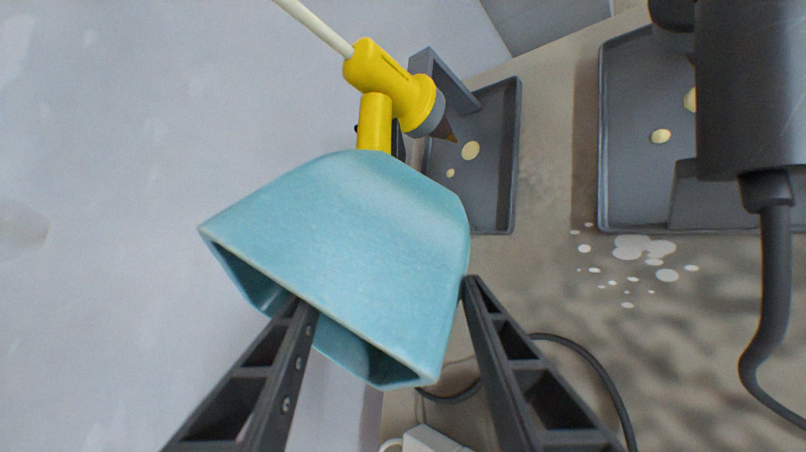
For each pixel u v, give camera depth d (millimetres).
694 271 224
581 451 54
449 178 400
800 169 100
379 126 244
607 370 248
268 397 61
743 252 209
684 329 222
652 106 260
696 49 119
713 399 206
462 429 323
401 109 277
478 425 312
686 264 228
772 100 96
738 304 206
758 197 100
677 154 242
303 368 80
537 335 284
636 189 257
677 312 226
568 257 285
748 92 100
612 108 282
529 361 68
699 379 212
